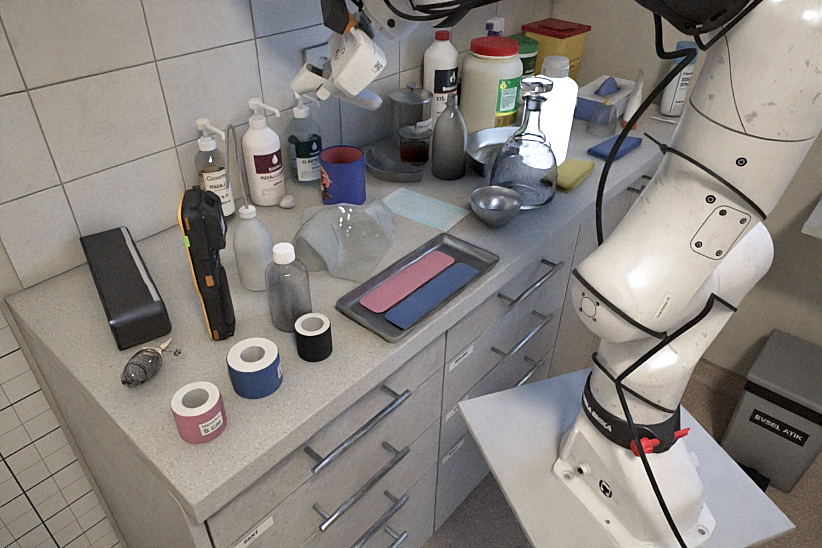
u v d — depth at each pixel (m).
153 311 0.827
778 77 0.458
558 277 1.355
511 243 1.079
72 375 0.806
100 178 0.974
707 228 0.544
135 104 0.969
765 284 1.758
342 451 0.835
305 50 1.175
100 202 0.990
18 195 0.890
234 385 0.765
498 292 1.133
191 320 0.894
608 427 0.740
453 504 1.434
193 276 0.770
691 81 1.650
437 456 1.231
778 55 0.452
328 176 1.138
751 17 0.458
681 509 0.721
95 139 0.943
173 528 0.796
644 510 0.716
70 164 0.929
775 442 1.619
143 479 0.786
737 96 0.481
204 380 0.793
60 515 1.184
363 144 1.424
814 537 1.572
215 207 0.757
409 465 1.140
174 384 0.787
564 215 1.165
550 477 0.822
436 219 1.146
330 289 0.961
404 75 1.436
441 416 1.166
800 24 0.439
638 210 0.593
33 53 0.831
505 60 1.364
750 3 0.452
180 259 1.027
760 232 0.647
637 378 0.688
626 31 1.709
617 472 0.739
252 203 1.193
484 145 1.431
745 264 0.624
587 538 0.749
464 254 1.043
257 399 0.767
